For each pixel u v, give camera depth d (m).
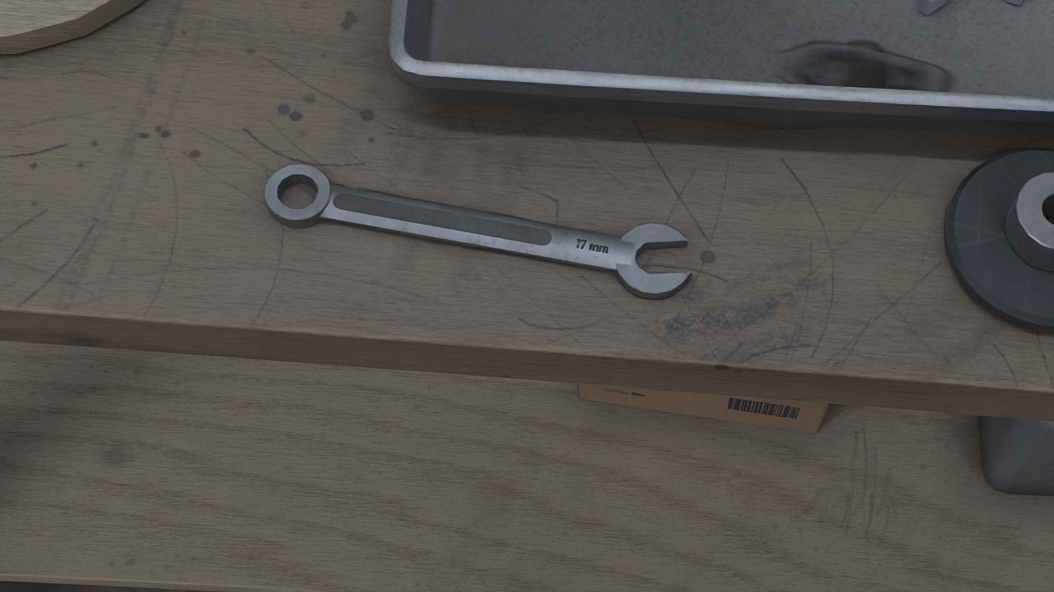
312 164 0.829
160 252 0.802
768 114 0.846
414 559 1.427
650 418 1.500
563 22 0.874
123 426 1.457
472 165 0.836
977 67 0.883
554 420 1.492
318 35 0.861
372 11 0.870
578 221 0.828
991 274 0.820
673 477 1.478
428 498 1.451
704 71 0.868
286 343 0.803
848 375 0.806
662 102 0.834
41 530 1.414
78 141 0.823
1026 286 0.819
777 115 0.847
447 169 0.834
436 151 0.838
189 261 0.801
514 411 1.492
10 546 1.406
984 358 0.814
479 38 0.865
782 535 1.464
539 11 0.876
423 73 0.804
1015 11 0.901
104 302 0.788
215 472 1.446
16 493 1.425
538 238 0.814
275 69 0.850
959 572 1.463
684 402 1.480
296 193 0.821
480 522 1.446
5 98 0.830
